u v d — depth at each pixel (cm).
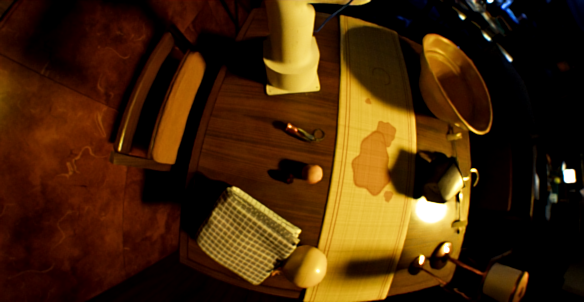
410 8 151.1
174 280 54.7
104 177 36.2
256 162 33.5
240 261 23.5
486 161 39.4
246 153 33.9
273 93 36.0
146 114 56.7
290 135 34.4
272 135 34.6
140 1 30.9
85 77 23.0
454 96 32.5
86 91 24.8
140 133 54.9
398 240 28.3
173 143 36.5
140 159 29.0
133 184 52.2
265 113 35.6
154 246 62.8
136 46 39.6
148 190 62.5
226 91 37.2
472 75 25.5
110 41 27.5
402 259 27.1
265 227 23.8
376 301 60.2
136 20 33.9
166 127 32.9
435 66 33.2
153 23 42.6
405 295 59.6
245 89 37.1
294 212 31.2
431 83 25.2
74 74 18.8
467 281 37.3
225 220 25.0
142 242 54.0
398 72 37.4
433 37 26.4
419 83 33.5
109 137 37.9
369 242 28.9
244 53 39.7
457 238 26.3
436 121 34.1
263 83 37.3
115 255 35.3
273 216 28.7
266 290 27.2
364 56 38.6
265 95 36.6
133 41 37.2
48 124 13.6
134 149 52.2
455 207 28.6
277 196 32.0
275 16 18.1
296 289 27.1
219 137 34.9
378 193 31.1
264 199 31.9
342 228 29.9
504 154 29.3
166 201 77.7
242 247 23.8
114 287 28.2
